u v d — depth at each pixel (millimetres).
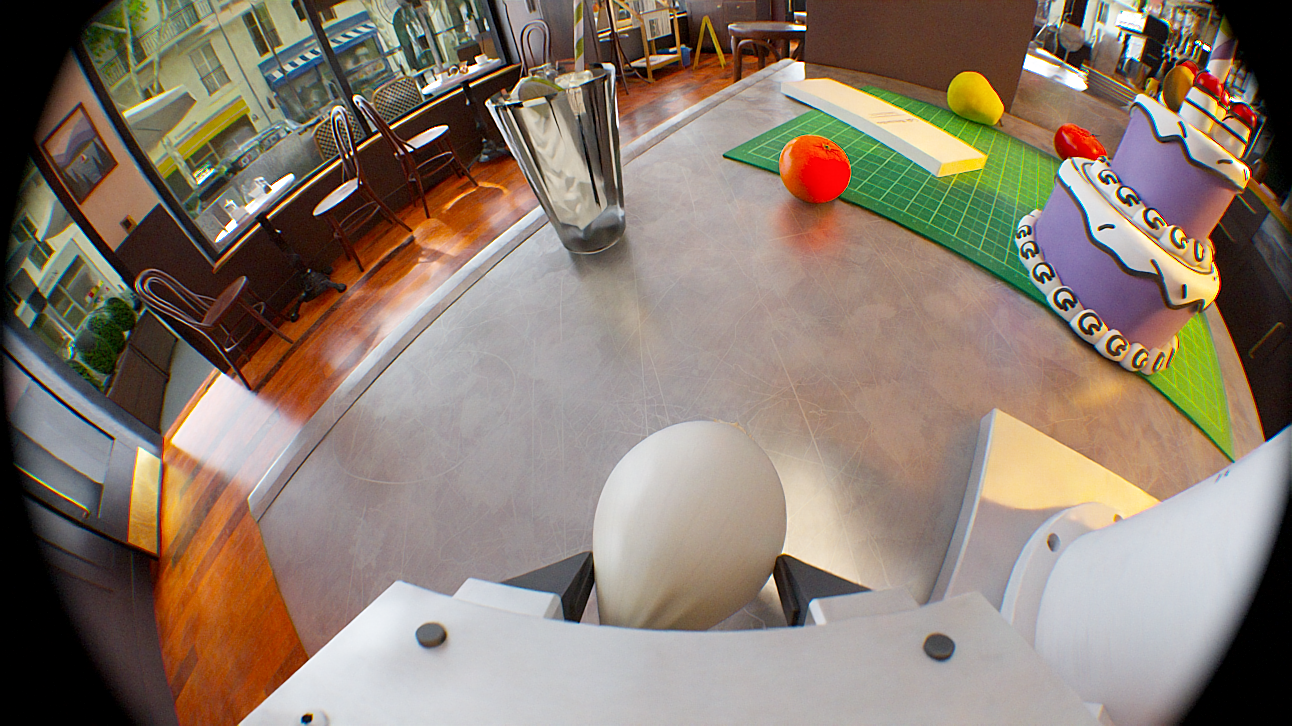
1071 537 93
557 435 200
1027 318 197
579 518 169
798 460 172
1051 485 117
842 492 158
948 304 216
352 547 163
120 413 934
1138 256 118
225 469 1101
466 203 2183
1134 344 140
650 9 3151
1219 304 434
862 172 329
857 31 556
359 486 189
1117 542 61
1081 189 154
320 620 132
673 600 87
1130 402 135
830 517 152
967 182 307
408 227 2067
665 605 86
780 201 312
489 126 2755
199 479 1067
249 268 1586
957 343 197
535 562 157
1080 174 160
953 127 405
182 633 534
